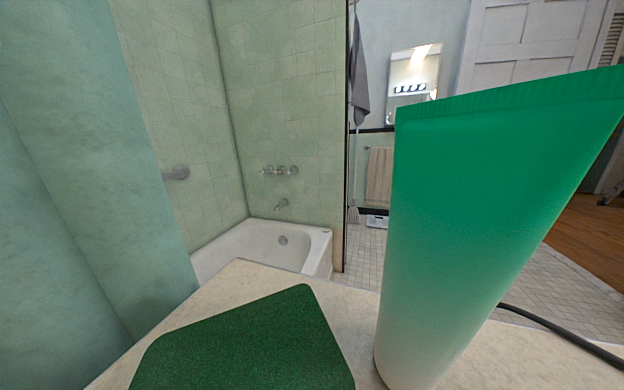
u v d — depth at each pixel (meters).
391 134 1.741
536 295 0.954
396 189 0.070
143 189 0.132
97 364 0.109
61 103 0.092
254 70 0.952
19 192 0.083
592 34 1.011
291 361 0.073
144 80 0.675
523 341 0.098
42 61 0.084
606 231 1.501
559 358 0.087
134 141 0.126
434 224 0.054
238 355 0.076
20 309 0.081
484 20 1.145
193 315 0.126
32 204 0.088
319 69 0.836
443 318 0.055
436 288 0.055
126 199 0.121
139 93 0.664
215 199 1.054
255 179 1.217
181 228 0.867
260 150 1.120
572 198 2.322
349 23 0.748
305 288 0.110
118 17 0.581
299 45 0.830
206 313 0.127
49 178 0.096
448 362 0.061
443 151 0.051
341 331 0.112
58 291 0.095
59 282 0.096
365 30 1.529
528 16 1.070
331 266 1.205
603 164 2.297
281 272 0.166
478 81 1.272
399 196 0.068
